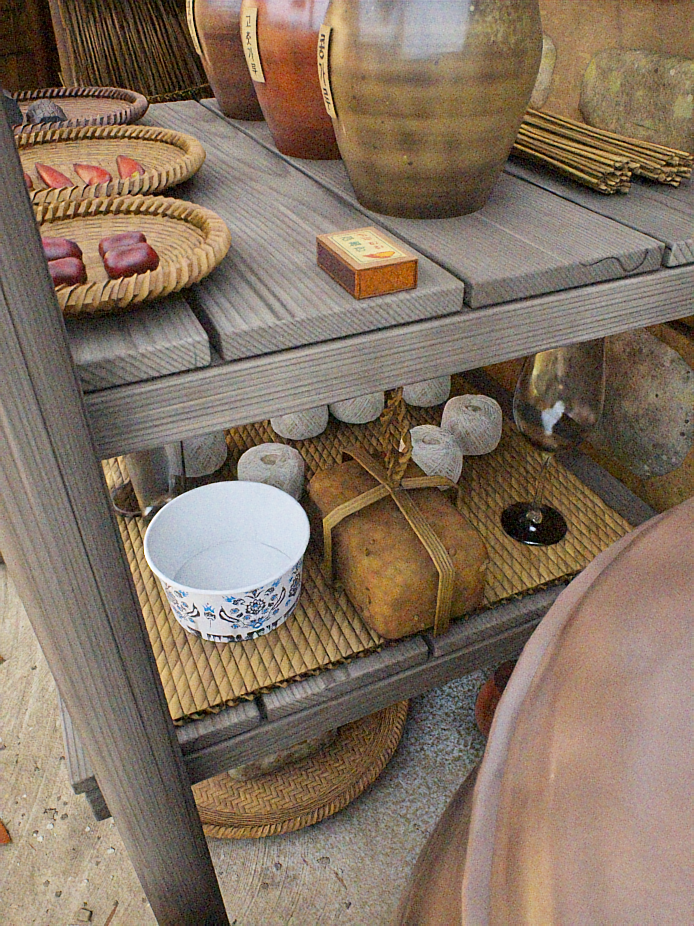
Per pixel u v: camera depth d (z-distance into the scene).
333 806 0.951
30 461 0.312
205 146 0.717
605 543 0.739
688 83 0.688
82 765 0.560
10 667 1.178
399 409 0.591
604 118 0.799
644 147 0.593
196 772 0.600
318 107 0.627
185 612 0.627
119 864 0.926
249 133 0.768
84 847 0.943
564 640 0.234
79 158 0.652
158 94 1.180
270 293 0.426
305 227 0.519
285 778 1.011
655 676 0.198
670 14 0.699
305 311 0.406
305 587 0.695
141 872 0.565
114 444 0.393
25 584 0.362
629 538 0.303
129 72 1.145
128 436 0.394
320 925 0.866
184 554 0.710
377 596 0.605
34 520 0.332
